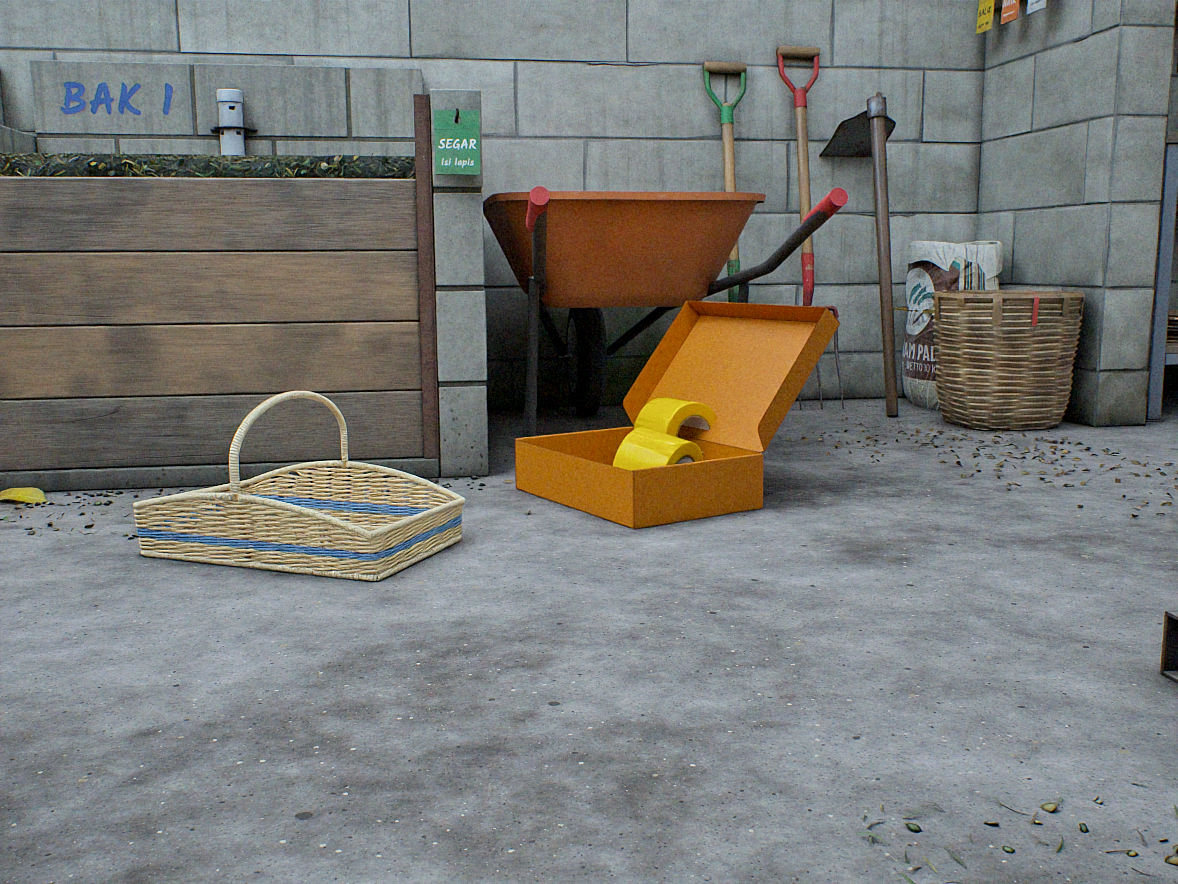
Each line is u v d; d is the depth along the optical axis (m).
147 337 2.152
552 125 3.225
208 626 1.359
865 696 1.131
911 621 1.363
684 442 1.891
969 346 2.810
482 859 0.827
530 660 1.238
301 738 1.039
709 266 2.474
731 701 1.120
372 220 2.185
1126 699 1.120
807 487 2.162
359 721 1.076
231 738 1.040
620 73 3.232
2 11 2.954
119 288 2.130
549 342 3.323
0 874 0.811
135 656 1.257
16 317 2.109
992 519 1.891
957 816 0.887
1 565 1.637
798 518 1.905
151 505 1.649
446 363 2.238
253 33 3.060
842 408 3.293
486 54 3.166
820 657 1.242
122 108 2.941
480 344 2.243
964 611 1.401
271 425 2.215
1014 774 0.959
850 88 3.347
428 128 2.167
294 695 1.142
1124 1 2.734
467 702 1.121
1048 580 1.533
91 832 0.870
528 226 1.973
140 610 1.422
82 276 2.116
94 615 1.403
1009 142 3.266
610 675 1.192
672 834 0.862
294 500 1.880
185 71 2.954
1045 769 0.968
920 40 3.358
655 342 3.374
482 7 3.144
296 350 2.200
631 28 3.218
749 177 3.341
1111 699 1.120
